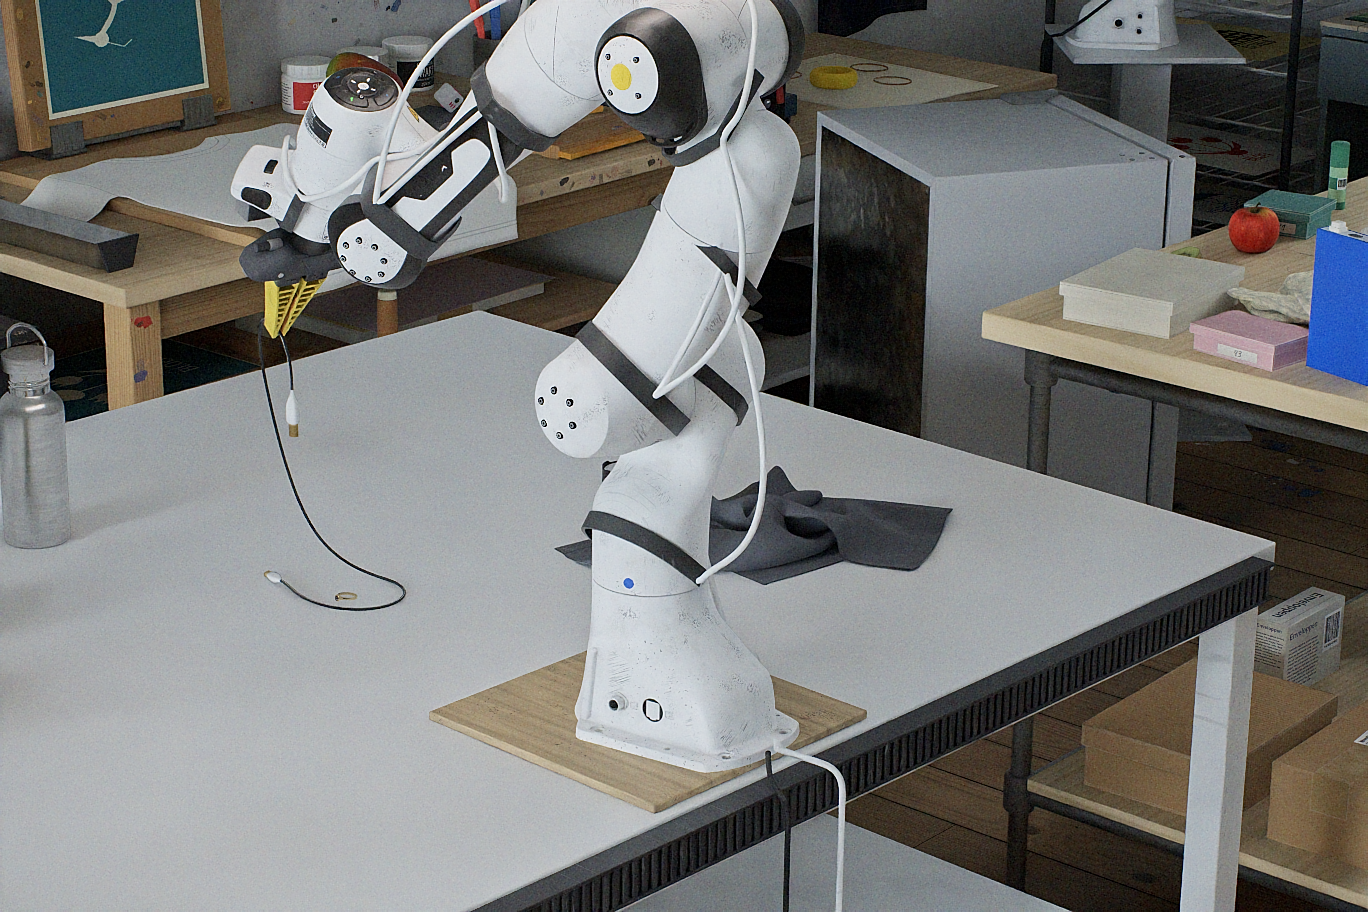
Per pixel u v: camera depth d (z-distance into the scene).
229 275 4.293
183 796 2.869
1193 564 3.466
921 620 3.299
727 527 3.516
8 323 4.209
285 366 4.108
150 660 3.170
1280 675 4.490
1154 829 4.125
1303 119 7.089
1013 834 4.295
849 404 5.232
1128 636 3.295
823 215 5.257
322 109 2.996
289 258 3.130
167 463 3.739
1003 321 4.022
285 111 5.162
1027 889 4.434
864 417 5.177
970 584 3.400
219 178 4.647
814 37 6.199
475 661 3.178
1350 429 3.803
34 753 2.954
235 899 2.678
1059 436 5.034
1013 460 5.019
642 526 2.924
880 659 3.198
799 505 3.475
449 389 4.025
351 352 4.170
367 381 4.052
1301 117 6.690
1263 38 6.852
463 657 3.188
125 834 2.793
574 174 4.789
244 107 5.171
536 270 5.350
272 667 3.157
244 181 3.083
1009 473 3.746
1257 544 3.528
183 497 3.627
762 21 2.773
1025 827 4.294
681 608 2.957
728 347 2.935
